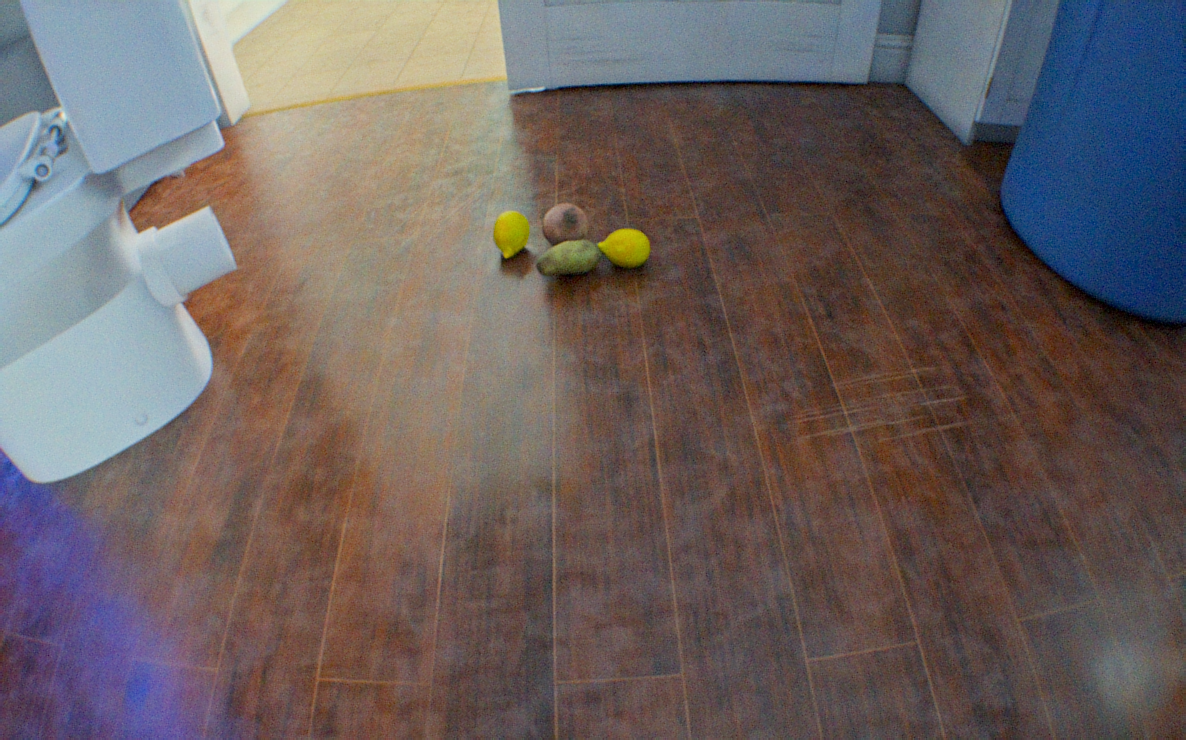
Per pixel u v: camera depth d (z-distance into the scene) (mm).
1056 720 502
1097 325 888
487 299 973
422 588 654
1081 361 836
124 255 686
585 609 635
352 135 1419
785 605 625
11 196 497
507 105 1470
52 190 535
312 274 1044
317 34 2096
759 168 1219
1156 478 683
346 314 966
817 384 830
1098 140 793
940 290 954
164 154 632
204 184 1323
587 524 704
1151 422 747
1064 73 819
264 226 1166
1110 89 738
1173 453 706
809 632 603
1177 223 744
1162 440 723
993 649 566
